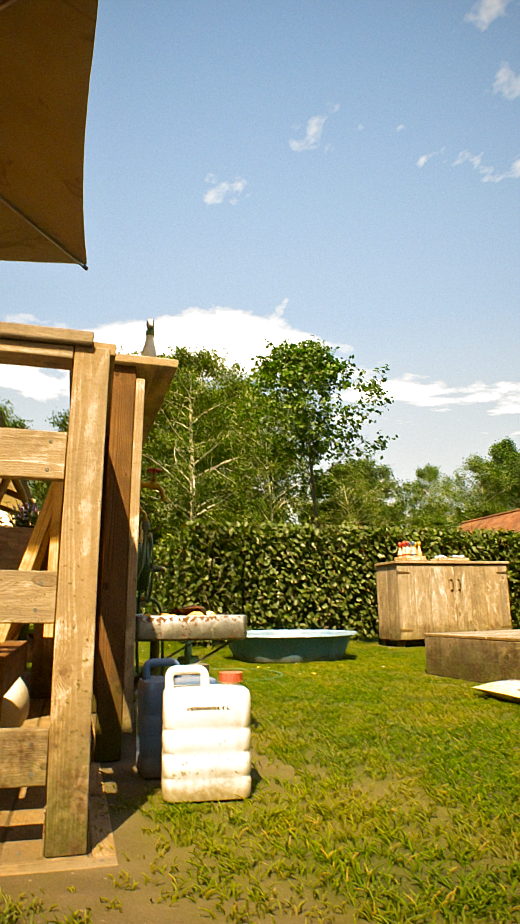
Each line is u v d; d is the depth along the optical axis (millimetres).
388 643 6284
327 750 1660
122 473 1775
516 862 867
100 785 1353
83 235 2927
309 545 6722
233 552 6253
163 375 1950
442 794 1262
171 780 1234
